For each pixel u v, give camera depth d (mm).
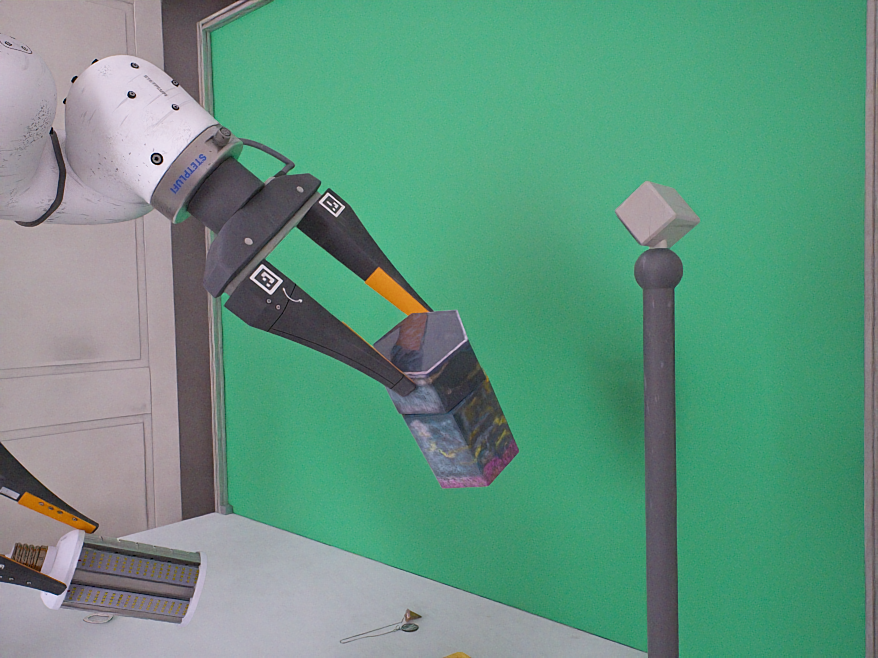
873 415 711
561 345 967
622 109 892
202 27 1493
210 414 2250
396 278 583
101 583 688
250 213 513
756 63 784
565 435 969
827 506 757
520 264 1006
